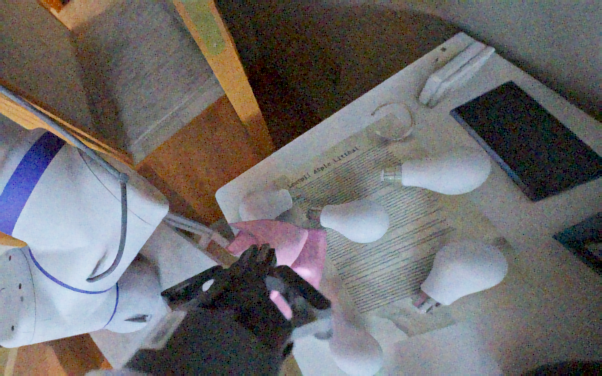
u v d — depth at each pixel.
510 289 0.233
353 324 0.310
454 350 0.250
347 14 0.486
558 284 0.214
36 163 0.256
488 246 0.217
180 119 1.532
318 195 0.361
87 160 0.290
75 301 0.341
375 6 0.408
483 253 0.214
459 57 0.249
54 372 1.814
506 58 0.271
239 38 1.092
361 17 0.456
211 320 0.111
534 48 0.240
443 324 0.260
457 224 0.267
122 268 0.364
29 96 1.056
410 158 0.303
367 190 0.326
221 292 0.163
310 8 0.591
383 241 0.307
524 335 0.222
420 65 0.309
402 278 0.289
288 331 0.122
